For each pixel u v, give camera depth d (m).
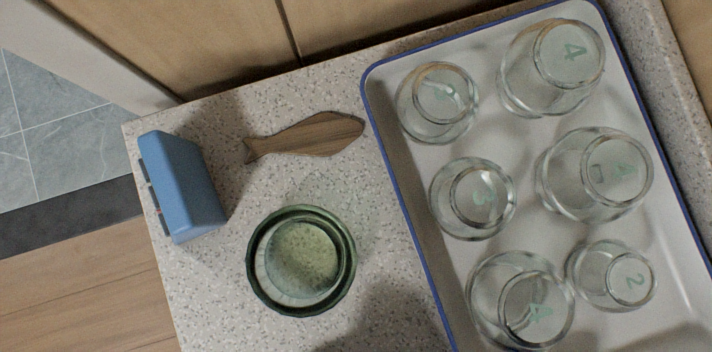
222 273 0.428
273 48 0.453
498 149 0.435
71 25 0.308
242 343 0.422
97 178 1.291
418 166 0.434
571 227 0.428
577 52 0.351
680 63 0.385
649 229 0.428
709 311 0.404
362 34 0.487
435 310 0.424
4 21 0.278
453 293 0.423
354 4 0.415
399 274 0.427
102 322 1.252
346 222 0.432
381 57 0.448
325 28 0.445
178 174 0.364
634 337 0.418
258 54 0.456
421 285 0.426
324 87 0.445
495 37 0.437
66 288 1.261
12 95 1.315
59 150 1.299
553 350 0.417
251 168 0.437
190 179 0.384
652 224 0.427
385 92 0.441
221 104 0.444
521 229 0.428
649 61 0.405
